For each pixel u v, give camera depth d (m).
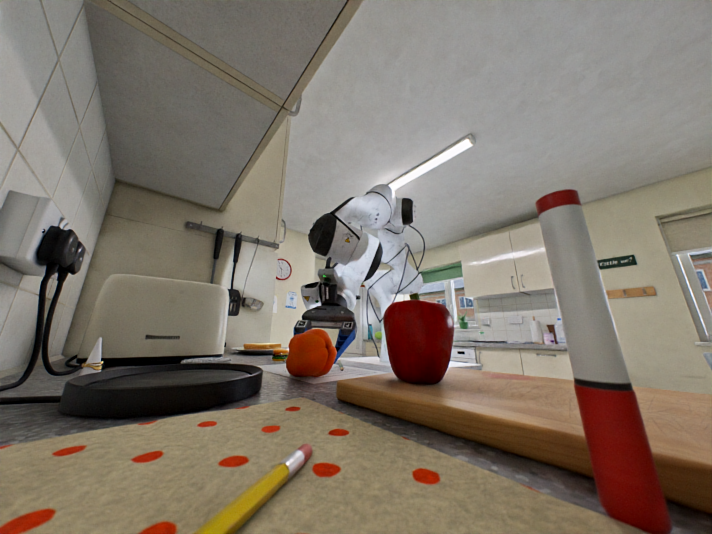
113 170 0.743
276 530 0.081
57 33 0.321
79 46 0.383
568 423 0.143
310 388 0.312
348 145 1.853
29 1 0.261
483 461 0.135
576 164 2.027
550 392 0.222
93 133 0.521
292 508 0.091
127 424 0.183
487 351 2.574
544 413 0.161
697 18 1.095
